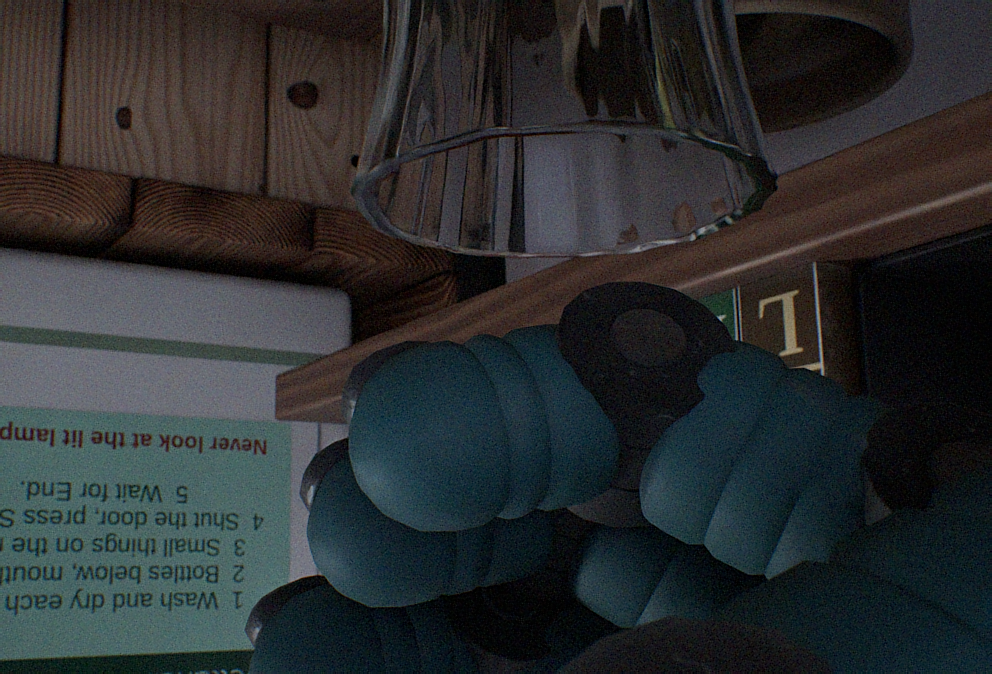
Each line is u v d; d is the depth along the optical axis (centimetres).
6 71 62.0
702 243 30.9
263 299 69.3
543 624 9.9
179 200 64.5
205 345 66.9
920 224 26.1
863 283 29.0
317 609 9.4
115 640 61.6
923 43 46.9
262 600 9.6
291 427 68.7
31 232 63.5
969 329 30.8
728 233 30.1
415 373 7.8
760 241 29.1
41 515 60.9
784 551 7.7
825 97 44.8
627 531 9.0
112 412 63.7
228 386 67.3
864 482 7.4
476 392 7.6
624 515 8.4
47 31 63.5
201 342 66.9
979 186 24.1
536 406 7.7
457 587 9.0
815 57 44.9
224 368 67.3
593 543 9.1
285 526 67.5
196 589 64.3
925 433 7.7
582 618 10.0
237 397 67.4
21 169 60.5
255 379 68.2
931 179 25.1
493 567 9.0
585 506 8.4
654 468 7.9
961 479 5.7
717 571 8.8
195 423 65.8
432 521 7.7
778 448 7.6
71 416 62.5
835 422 7.8
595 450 7.8
